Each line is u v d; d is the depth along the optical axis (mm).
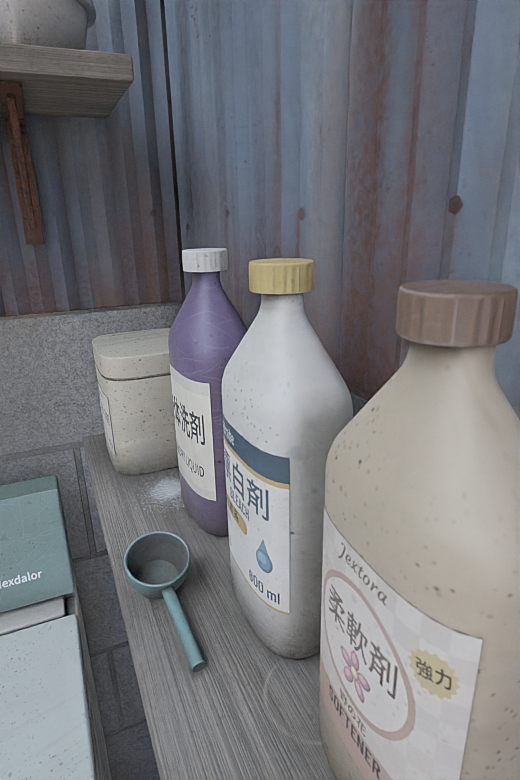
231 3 447
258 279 264
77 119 621
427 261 269
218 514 421
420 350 168
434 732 165
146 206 682
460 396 155
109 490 513
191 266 384
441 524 148
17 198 619
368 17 282
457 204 236
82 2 469
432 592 151
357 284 320
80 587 812
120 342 556
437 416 158
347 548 192
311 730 268
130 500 493
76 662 519
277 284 261
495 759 165
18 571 594
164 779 247
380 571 172
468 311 146
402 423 169
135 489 513
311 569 285
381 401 183
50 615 584
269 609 302
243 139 461
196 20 527
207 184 560
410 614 161
